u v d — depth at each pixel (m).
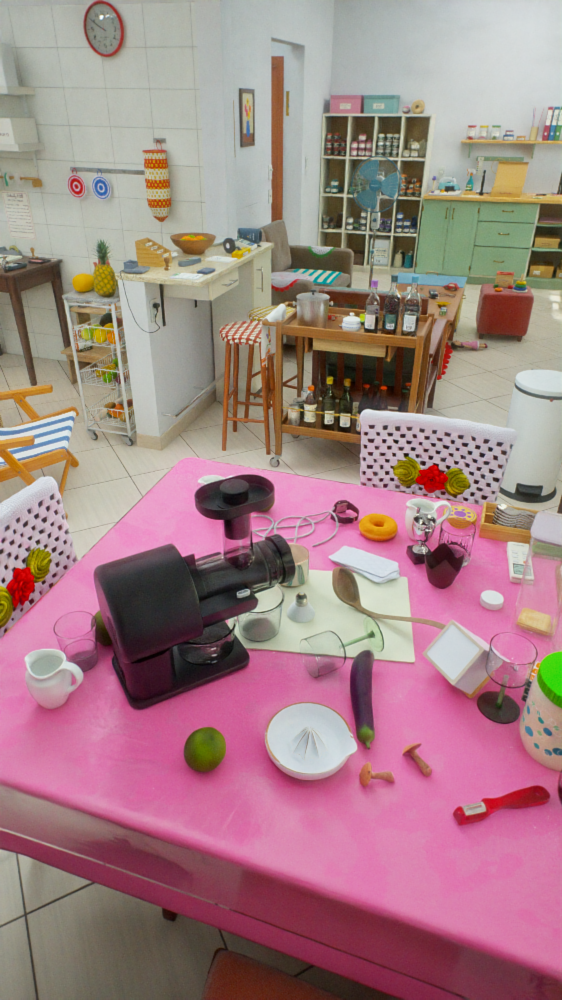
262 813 1.039
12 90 4.007
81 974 1.536
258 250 3.939
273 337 3.419
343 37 7.132
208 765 1.067
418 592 1.517
